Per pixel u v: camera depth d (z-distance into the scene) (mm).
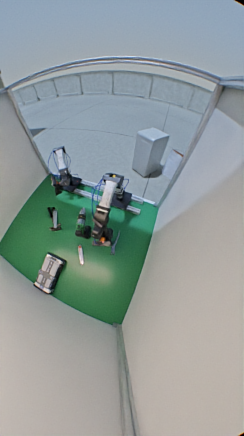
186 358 114
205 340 110
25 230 939
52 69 304
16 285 544
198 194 357
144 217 1026
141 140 1733
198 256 252
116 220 1007
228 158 211
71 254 866
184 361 113
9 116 535
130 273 815
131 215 1032
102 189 1115
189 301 207
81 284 768
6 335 192
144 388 126
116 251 889
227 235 176
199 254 251
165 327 232
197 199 356
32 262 815
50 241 905
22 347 188
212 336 103
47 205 1065
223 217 203
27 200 1093
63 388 118
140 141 1764
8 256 816
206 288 178
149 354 212
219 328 102
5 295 383
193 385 64
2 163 678
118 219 1012
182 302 229
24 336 236
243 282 105
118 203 1031
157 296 381
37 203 1076
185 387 69
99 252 882
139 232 962
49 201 1087
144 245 913
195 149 471
